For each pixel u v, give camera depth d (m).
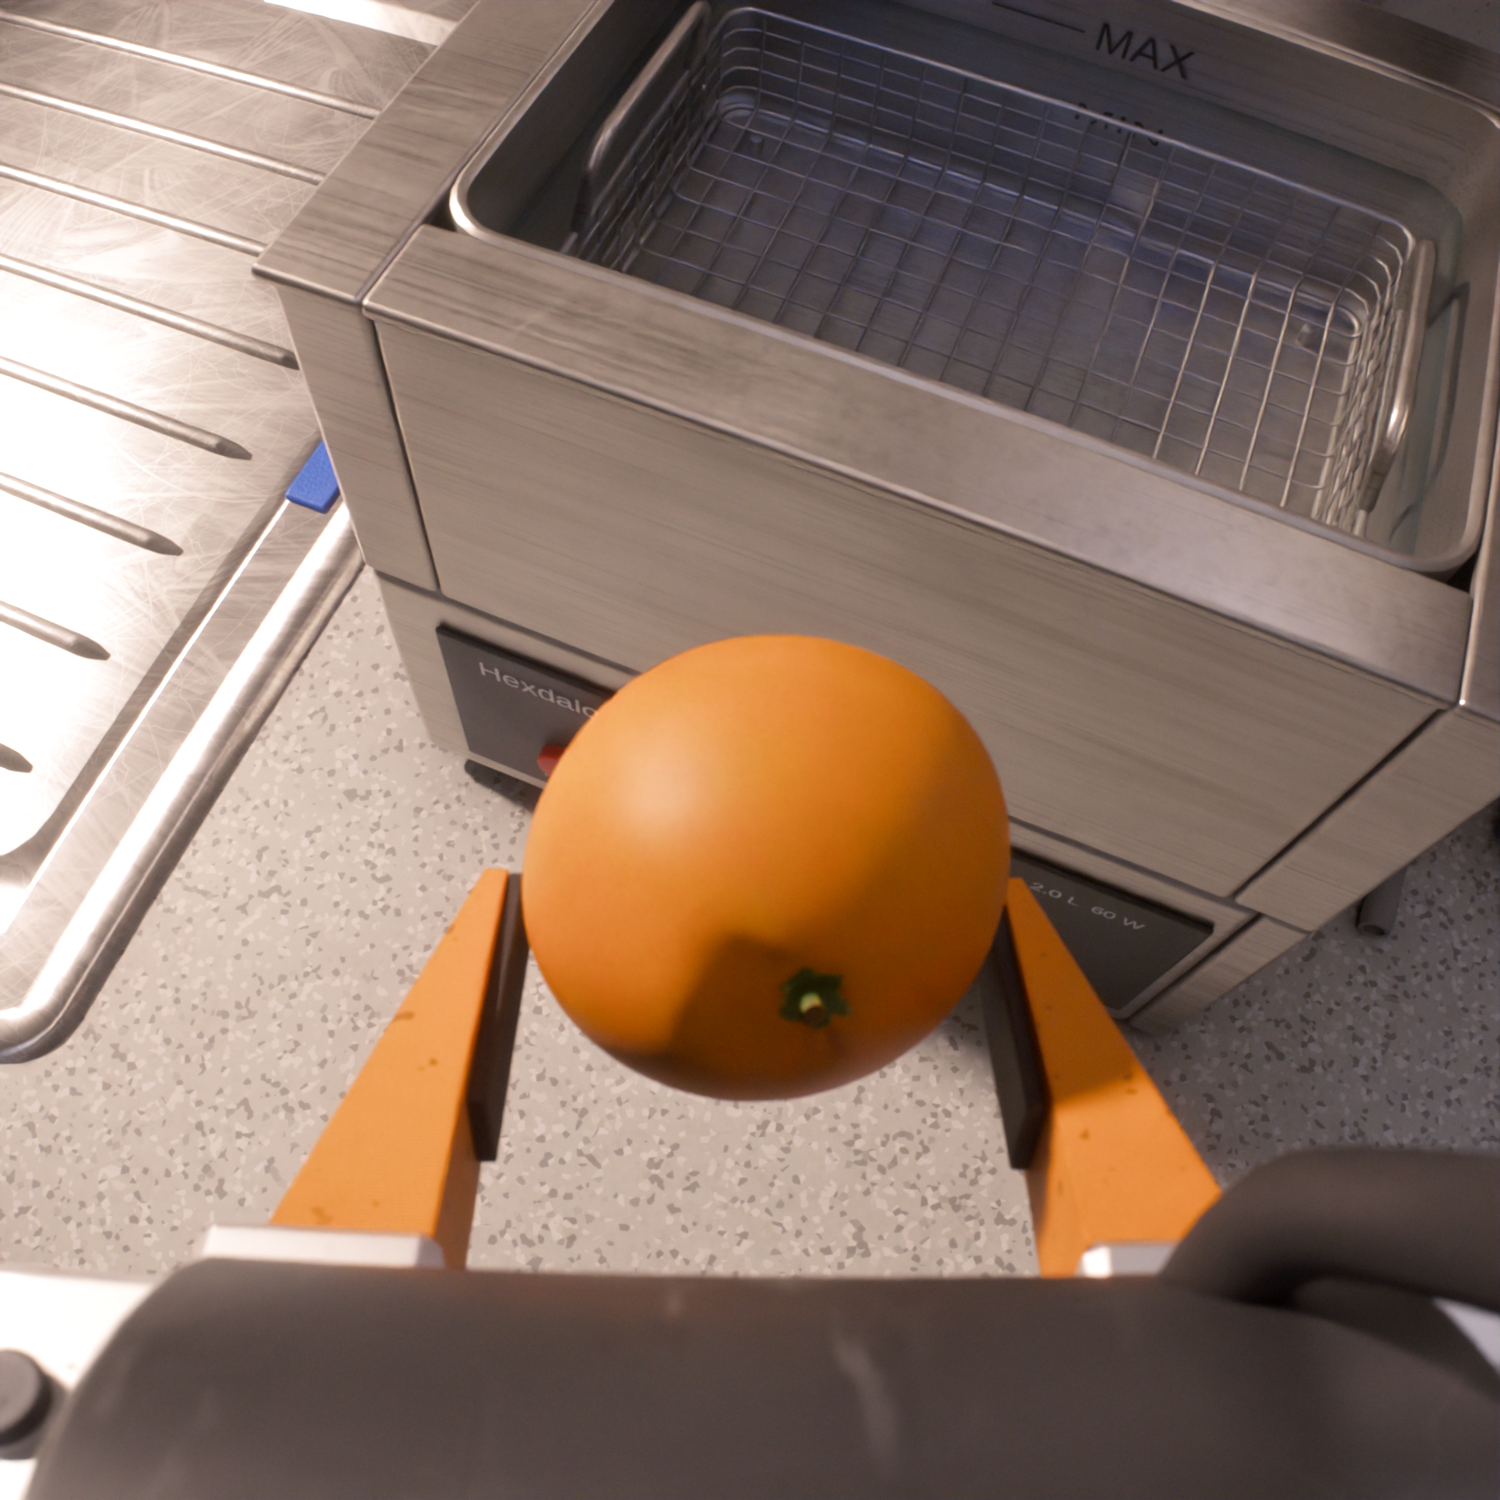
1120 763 0.259
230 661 0.422
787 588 0.253
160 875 0.390
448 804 0.406
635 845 0.121
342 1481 0.052
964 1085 0.376
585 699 0.327
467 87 0.252
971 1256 0.355
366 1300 0.064
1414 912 0.405
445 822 0.403
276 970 0.380
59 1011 0.367
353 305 0.227
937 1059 0.379
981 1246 0.356
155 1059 0.367
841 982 0.119
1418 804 0.231
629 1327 0.062
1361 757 0.226
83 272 0.502
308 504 0.313
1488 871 0.413
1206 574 0.209
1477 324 0.249
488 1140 0.129
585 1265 0.349
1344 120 0.286
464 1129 0.124
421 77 0.253
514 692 0.340
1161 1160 0.117
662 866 0.119
